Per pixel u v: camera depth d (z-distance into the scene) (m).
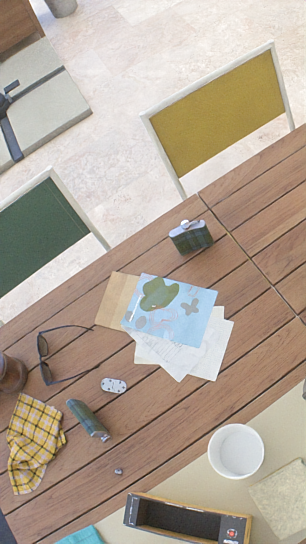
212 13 3.009
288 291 1.133
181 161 1.515
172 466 0.912
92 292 1.149
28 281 1.991
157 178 2.277
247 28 2.890
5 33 2.786
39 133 2.430
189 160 1.533
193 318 1.101
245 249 1.201
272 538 0.820
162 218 1.263
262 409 0.980
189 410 0.983
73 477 0.888
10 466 0.873
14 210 1.227
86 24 3.075
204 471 0.904
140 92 2.624
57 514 0.834
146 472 0.903
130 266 1.187
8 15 2.716
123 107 2.566
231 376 1.024
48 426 0.949
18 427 0.946
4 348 1.063
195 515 0.838
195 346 1.063
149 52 2.824
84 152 2.400
